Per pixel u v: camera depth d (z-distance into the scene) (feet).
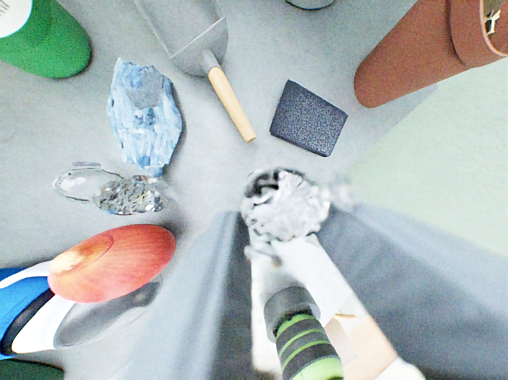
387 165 1.254
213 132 0.426
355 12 0.438
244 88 0.416
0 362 0.432
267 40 0.399
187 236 0.492
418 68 0.341
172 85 0.362
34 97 0.315
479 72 0.569
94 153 0.368
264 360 5.143
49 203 0.371
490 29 0.323
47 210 0.374
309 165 0.541
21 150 0.332
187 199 0.459
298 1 0.377
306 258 1.019
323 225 0.172
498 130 0.649
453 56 0.294
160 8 0.320
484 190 0.870
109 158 0.378
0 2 0.201
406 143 0.989
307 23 0.412
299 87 0.418
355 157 0.586
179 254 0.502
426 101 0.748
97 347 0.517
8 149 0.326
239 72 0.402
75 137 0.350
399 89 0.411
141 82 0.298
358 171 1.614
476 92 0.611
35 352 0.465
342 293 1.252
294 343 0.749
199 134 0.418
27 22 0.227
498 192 0.828
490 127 0.659
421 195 1.240
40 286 0.309
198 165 0.440
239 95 0.417
